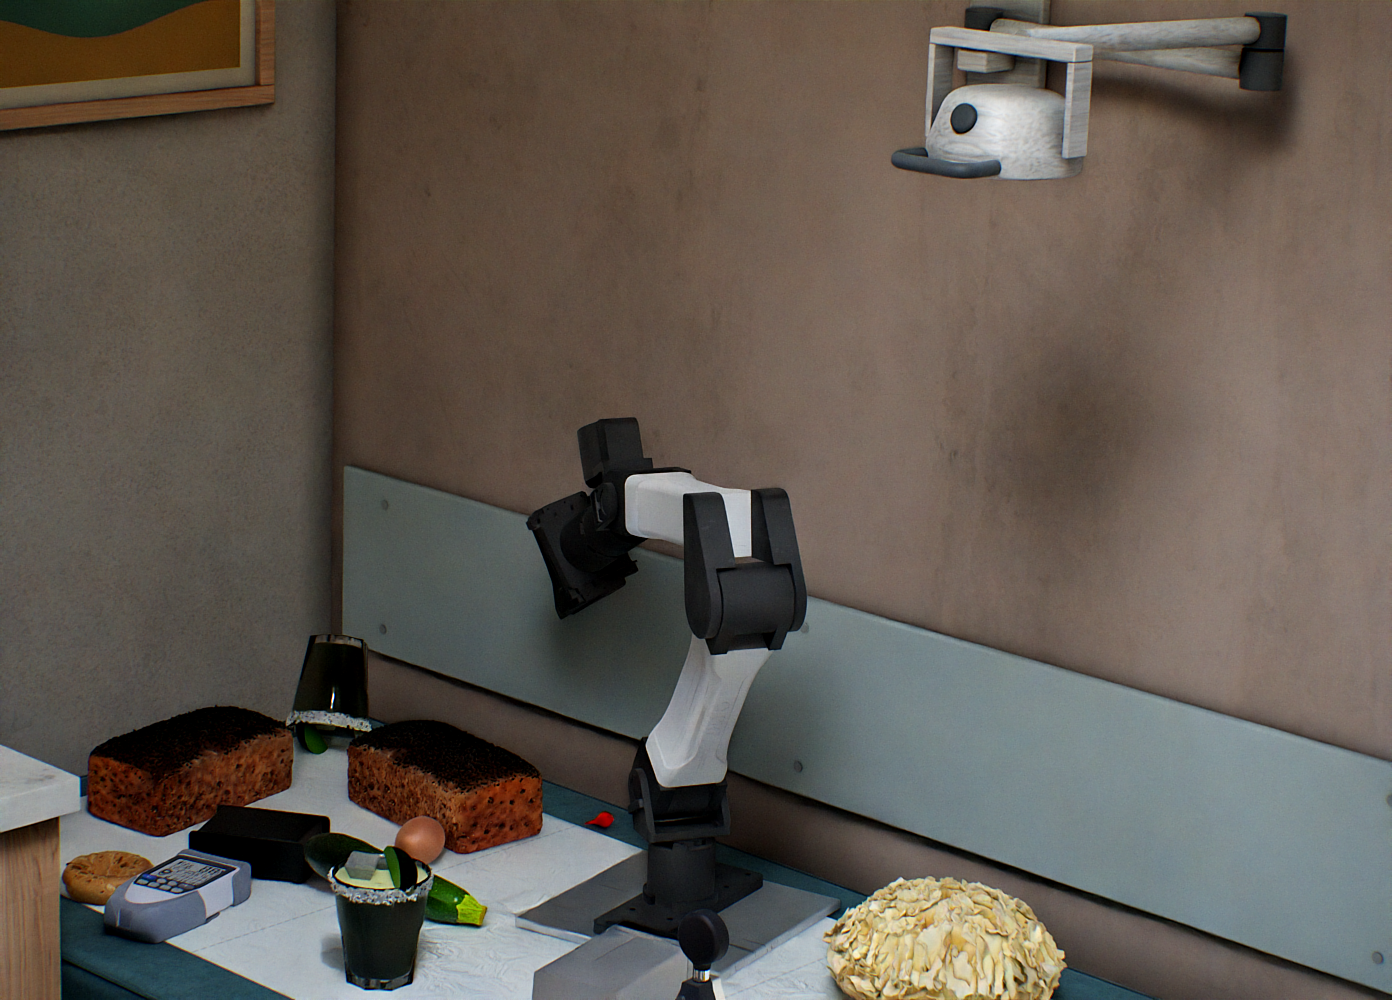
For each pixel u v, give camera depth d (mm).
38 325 3344
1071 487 2981
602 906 3091
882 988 2843
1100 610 2981
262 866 3146
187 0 3389
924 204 3044
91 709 3491
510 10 3370
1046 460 2996
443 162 3474
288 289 3578
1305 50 2744
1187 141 2838
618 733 3416
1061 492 2990
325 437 3659
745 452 3246
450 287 3497
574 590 3238
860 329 3121
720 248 3226
